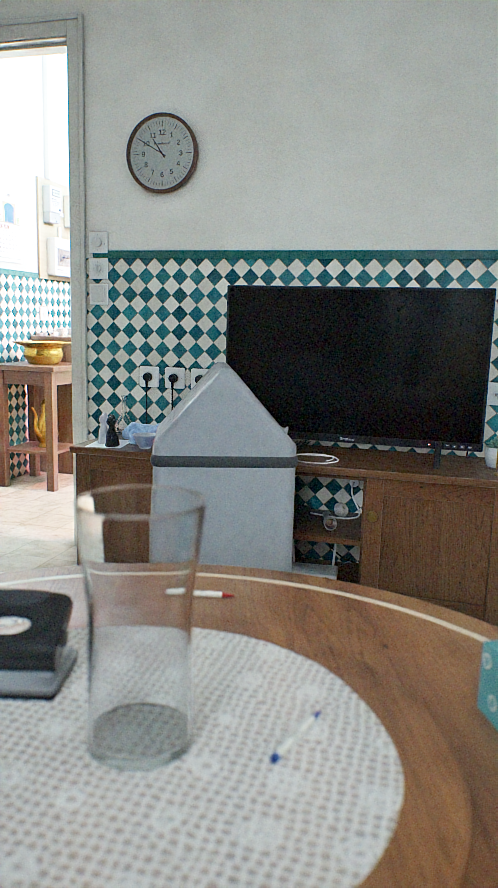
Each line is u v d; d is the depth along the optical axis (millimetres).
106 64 2739
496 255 2463
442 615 1016
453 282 2521
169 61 2672
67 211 4640
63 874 485
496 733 723
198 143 2691
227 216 2704
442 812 558
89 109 2786
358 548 2770
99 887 475
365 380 2400
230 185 2683
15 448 4125
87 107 2787
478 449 2335
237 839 522
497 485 2156
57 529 3332
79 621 891
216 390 1808
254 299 2460
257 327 2472
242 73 2606
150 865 495
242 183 2669
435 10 2400
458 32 2392
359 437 2437
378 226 2560
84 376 2954
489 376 2538
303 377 2456
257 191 2659
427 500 2243
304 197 2615
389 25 2446
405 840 526
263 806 559
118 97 2747
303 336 2433
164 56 2674
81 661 787
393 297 2332
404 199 2522
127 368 2917
